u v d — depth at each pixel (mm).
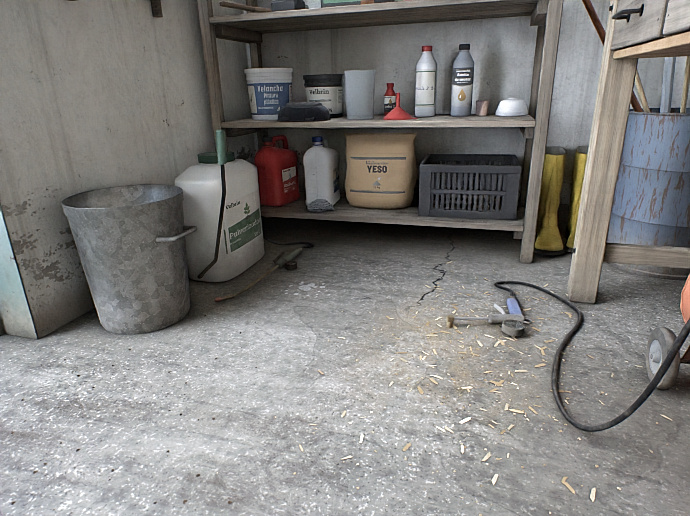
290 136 2245
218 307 1412
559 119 1875
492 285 1510
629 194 1543
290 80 1939
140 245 1181
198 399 992
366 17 1707
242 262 1657
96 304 1271
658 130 1424
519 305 1329
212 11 1757
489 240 1944
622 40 1039
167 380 1061
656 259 1291
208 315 1363
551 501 727
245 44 2157
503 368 1070
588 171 1266
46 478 799
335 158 1979
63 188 1295
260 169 1983
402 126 1658
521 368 1068
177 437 885
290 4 1697
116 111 1453
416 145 2080
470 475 780
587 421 896
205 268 1541
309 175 1950
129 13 1475
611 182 1243
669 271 1512
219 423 919
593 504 720
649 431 866
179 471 805
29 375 1095
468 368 1073
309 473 793
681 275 1506
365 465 807
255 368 1097
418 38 1934
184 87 1763
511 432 873
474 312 1336
